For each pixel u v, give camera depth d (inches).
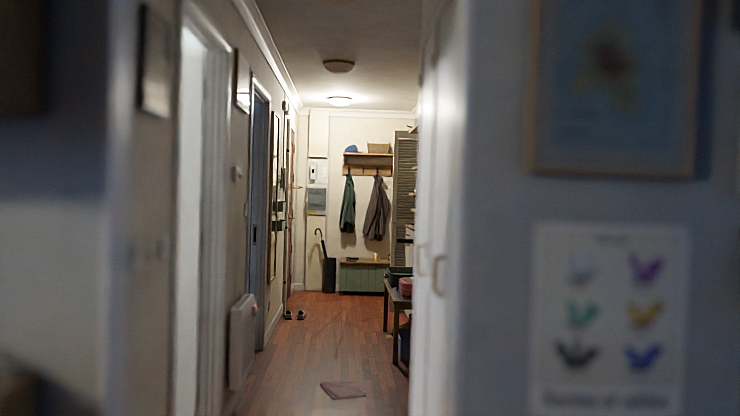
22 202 56.94
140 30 71.64
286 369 174.43
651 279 59.94
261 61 174.61
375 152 306.21
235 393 143.59
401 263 264.64
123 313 61.75
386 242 316.45
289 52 188.01
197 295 122.55
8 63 50.42
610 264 59.66
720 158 60.05
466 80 58.60
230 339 131.18
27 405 55.12
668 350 60.21
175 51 86.97
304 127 312.82
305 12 145.62
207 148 123.62
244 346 135.58
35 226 57.06
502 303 59.39
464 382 59.42
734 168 60.15
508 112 58.92
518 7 58.69
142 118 73.65
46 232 57.12
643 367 60.13
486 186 59.01
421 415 100.64
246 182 153.86
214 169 123.34
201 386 124.87
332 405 146.06
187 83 121.31
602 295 59.73
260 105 191.99
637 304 59.92
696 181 60.00
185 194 121.88
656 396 60.30
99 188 57.25
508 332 59.50
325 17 149.27
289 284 292.11
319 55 190.88
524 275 59.42
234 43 132.14
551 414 59.85
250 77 155.46
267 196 193.50
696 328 60.40
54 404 57.59
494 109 58.84
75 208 57.19
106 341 57.62
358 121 314.06
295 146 304.10
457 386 59.36
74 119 56.97
